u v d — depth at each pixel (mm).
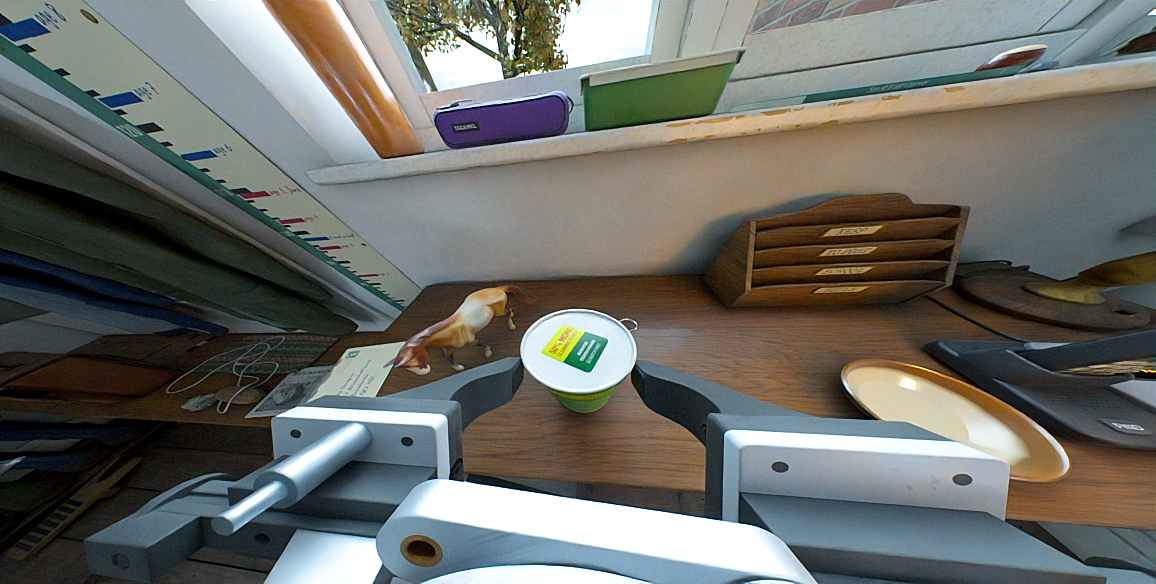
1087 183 285
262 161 306
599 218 365
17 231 353
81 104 258
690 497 649
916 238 297
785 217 299
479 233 405
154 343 941
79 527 752
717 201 329
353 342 807
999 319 291
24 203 277
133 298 565
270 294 478
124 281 449
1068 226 339
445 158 269
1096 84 192
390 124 287
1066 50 284
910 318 307
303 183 334
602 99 250
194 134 281
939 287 293
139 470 884
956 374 242
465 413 81
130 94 248
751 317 340
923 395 226
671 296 400
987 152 260
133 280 453
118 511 778
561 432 238
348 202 359
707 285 415
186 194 360
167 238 375
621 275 493
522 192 331
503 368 100
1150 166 265
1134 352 168
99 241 358
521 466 218
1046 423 194
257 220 401
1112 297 278
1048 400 199
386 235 419
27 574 671
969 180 288
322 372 696
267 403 624
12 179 280
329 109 300
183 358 839
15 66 232
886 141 255
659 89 239
